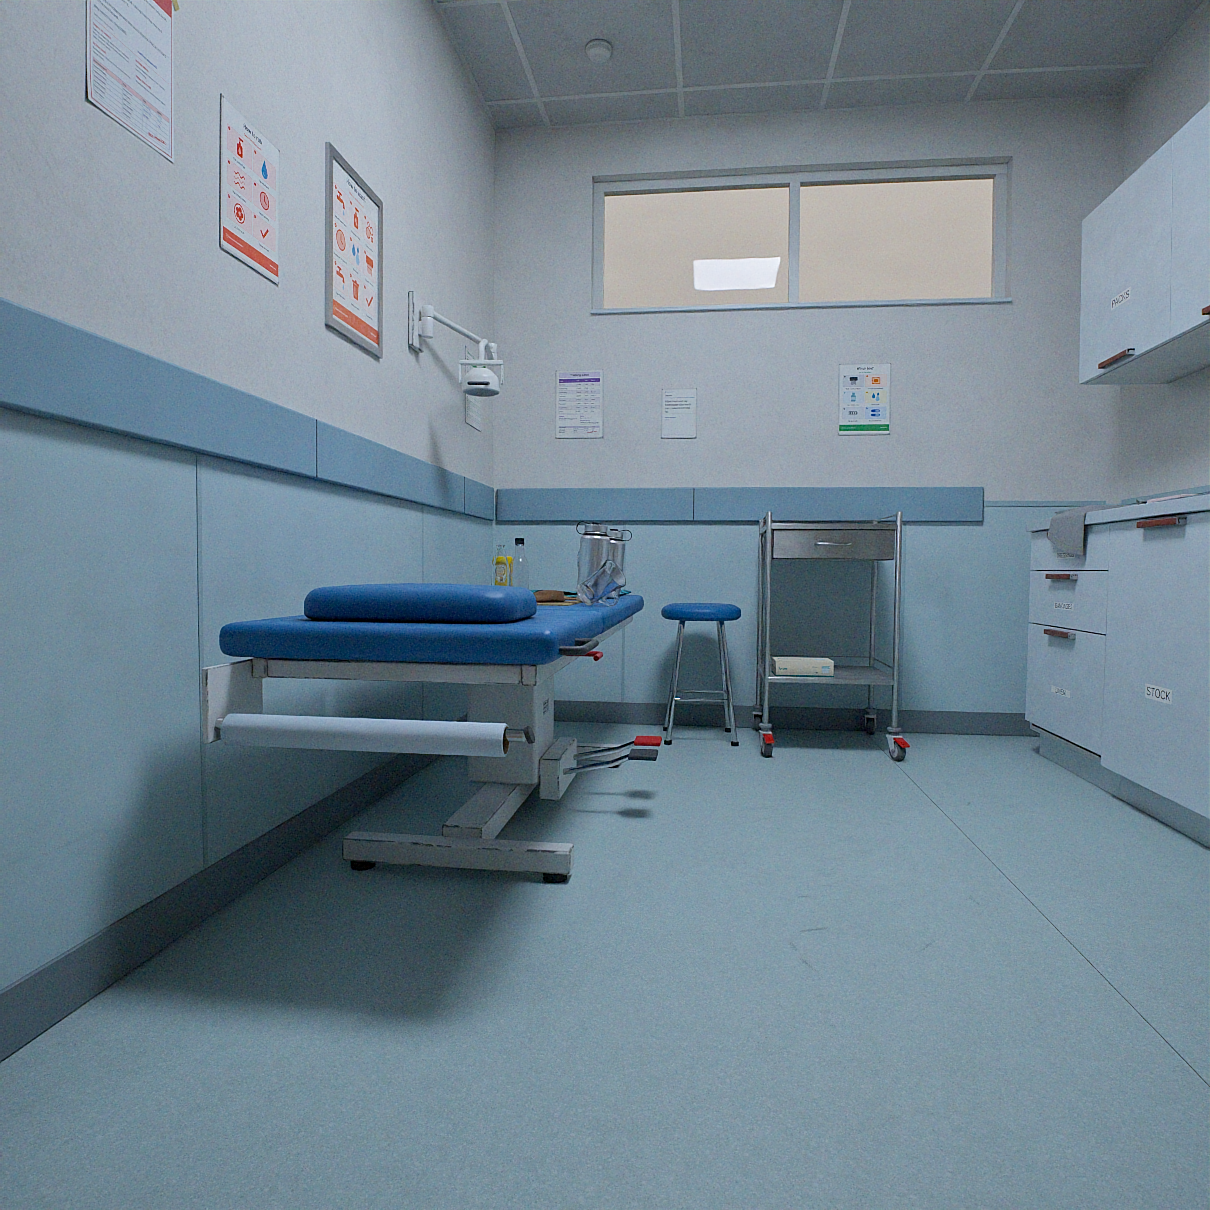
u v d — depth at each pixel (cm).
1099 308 278.0
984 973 135.4
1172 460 286.5
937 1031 118.1
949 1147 93.7
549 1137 95.4
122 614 131.6
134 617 134.4
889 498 336.5
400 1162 90.9
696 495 347.1
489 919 156.1
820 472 341.9
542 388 356.2
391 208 240.5
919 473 336.5
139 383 131.5
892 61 300.7
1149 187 245.0
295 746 130.8
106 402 124.2
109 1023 117.7
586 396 353.3
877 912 160.3
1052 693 278.0
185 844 148.5
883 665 342.0
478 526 339.0
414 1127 96.8
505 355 357.7
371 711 232.3
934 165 335.3
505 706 217.4
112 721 129.5
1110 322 270.2
